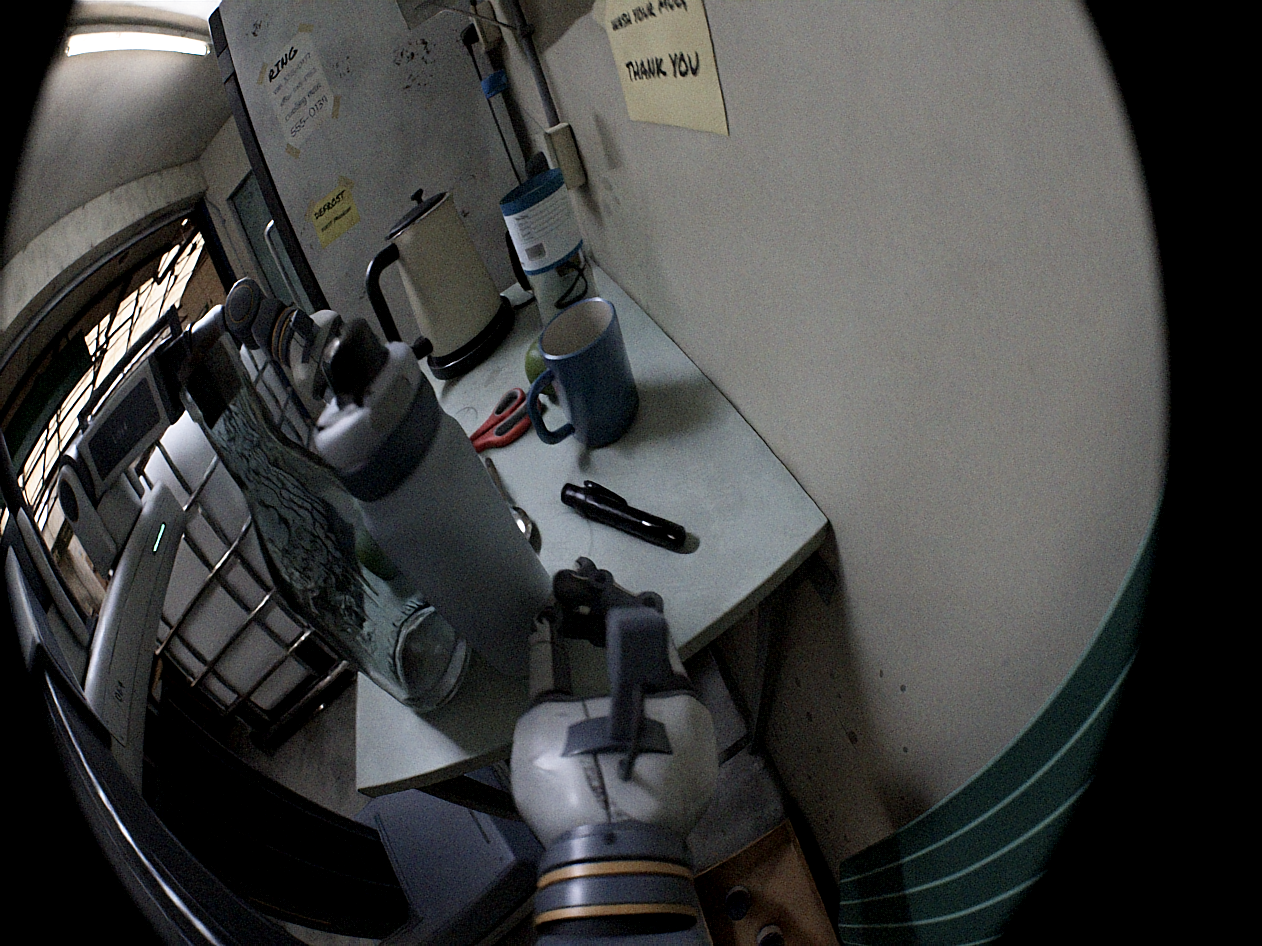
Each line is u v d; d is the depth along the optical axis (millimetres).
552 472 395
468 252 593
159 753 176
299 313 339
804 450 258
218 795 259
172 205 1391
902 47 74
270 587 1021
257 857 244
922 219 100
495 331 624
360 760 240
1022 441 71
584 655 258
